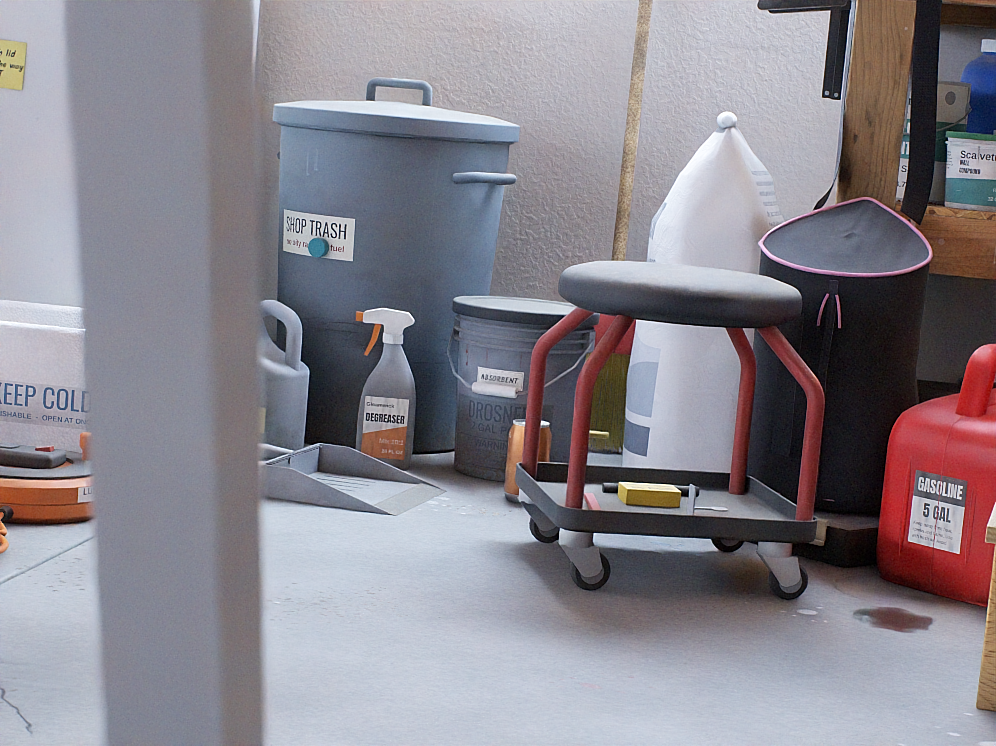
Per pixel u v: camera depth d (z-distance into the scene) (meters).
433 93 3.941
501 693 2.181
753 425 3.061
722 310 2.655
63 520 2.810
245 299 0.302
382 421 3.427
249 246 0.301
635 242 3.904
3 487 2.772
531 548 2.919
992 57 3.504
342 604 2.503
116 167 0.276
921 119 3.152
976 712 2.268
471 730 2.042
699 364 3.281
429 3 3.925
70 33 0.269
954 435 2.812
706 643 2.468
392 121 3.474
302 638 2.331
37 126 3.424
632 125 3.792
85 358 0.289
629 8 3.862
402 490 3.245
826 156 3.828
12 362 3.066
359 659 2.265
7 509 2.766
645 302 2.659
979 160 3.222
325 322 3.566
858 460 2.999
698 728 2.116
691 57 3.852
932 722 2.213
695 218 3.269
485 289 3.666
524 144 3.922
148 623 0.307
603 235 3.913
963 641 2.590
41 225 3.440
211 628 0.306
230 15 0.278
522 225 3.938
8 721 1.945
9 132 3.433
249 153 0.296
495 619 2.495
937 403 2.898
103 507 0.299
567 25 3.885
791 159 3.839
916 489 2.850
